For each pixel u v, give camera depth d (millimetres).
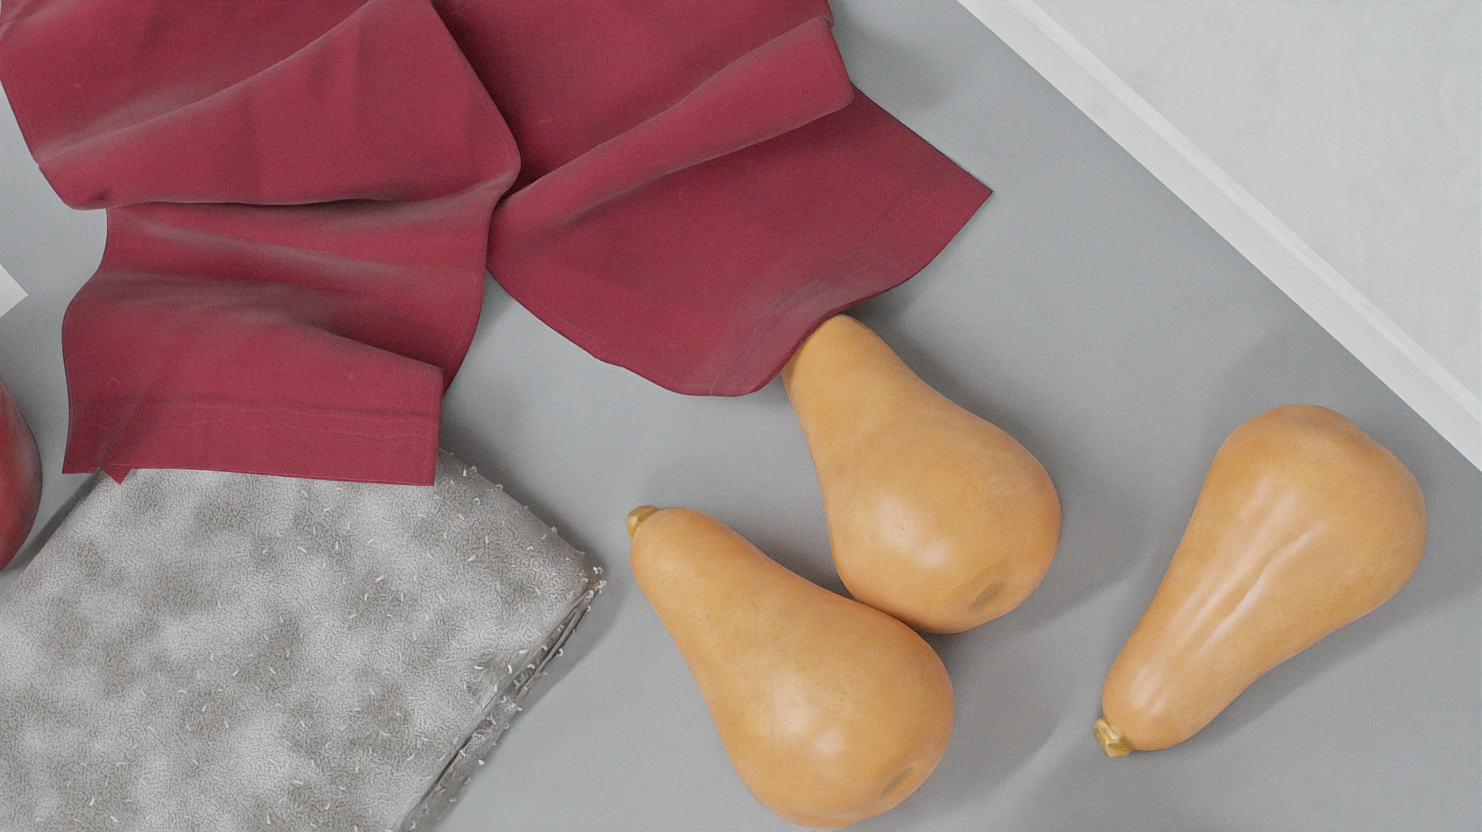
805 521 1002
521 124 1048
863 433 961
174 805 946
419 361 990
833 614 930
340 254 1008
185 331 991
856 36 1069
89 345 999
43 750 953
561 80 1054
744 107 1010
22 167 1056
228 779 949
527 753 973
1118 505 1002
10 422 967
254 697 960
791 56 1010
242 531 979
